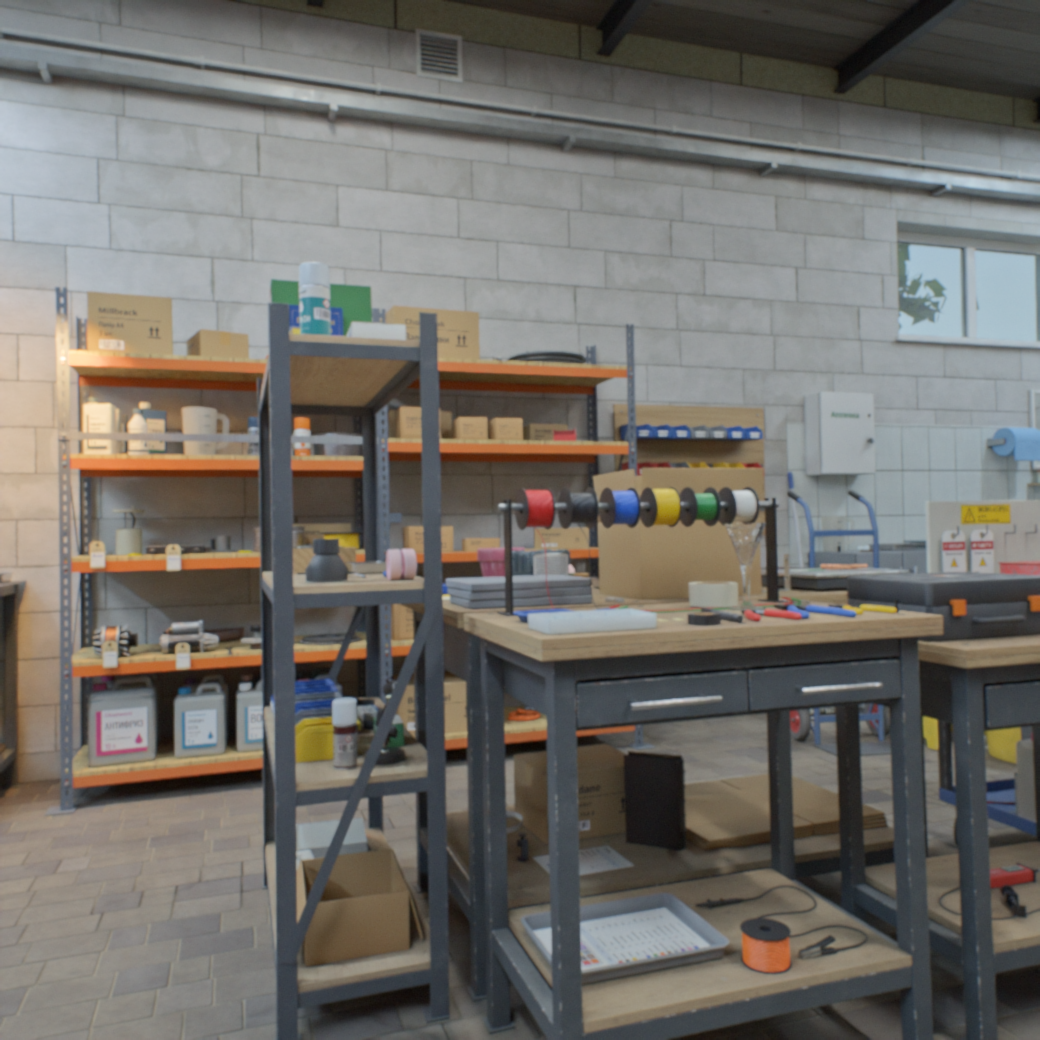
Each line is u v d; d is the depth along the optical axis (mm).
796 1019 1837
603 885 2037
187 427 3588
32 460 3807
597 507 1848
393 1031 1819
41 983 2061
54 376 3841
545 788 2307
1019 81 5392
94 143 3914
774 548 2015
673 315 4804
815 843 2282
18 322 3803
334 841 1794
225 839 2991
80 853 2899
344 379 2252
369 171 4296
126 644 3463
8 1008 1957
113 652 3405
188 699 3541
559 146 4614
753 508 1977
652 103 4792
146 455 3470
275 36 4171
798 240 5070
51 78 3846
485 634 1710
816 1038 1770
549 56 4607
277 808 1764
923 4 4549
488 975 1832
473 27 4480
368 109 4184
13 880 2688
